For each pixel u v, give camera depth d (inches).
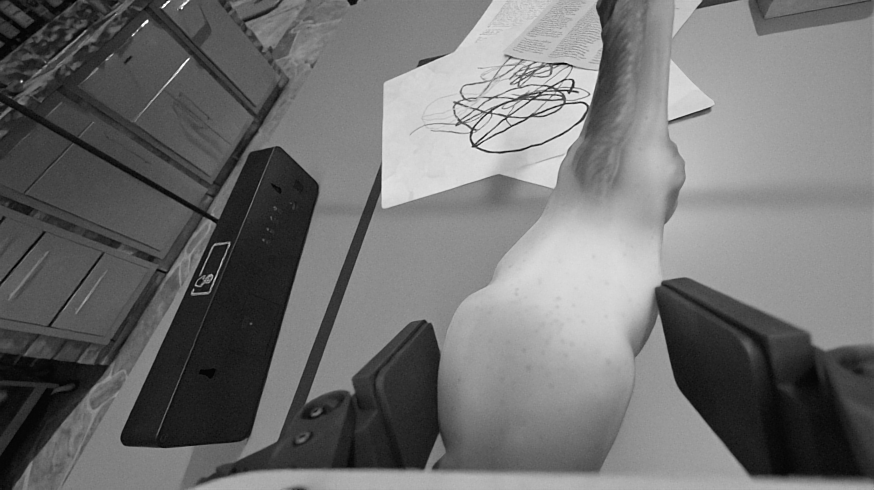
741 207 7.25
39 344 59.80
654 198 3.40
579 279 3.09
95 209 65.55
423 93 13.98
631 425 6.09
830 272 6.12
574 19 12.66
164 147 77.06
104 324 67.62
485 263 8.91
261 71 99.42
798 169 7.20
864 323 5.61
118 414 11.20
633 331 2.99
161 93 75.30
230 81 93.66
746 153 7.80
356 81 16.90
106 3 80.64
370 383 2.67
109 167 67.29
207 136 85.39
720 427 2.43
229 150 91.96
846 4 8.74
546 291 3.09
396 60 16.44
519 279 3.32
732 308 2.17
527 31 13.33
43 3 74.65
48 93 58.95
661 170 3.41
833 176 6.89
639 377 6.41
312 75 19.30
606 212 3.36
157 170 75.26
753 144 7.84
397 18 18.90
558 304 2.96
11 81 67.32
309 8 142.18
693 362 2.65
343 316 9.78
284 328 10.39
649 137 3.39
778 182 7.22
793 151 7.43
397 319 9.05
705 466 5.47
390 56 16.89
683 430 5.79
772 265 6.51
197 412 7.67
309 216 12.51
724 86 8.91
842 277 6.02
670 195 3.65
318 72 19.20
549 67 11.87
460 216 10.03
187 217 82.46
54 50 72.65
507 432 2.72
